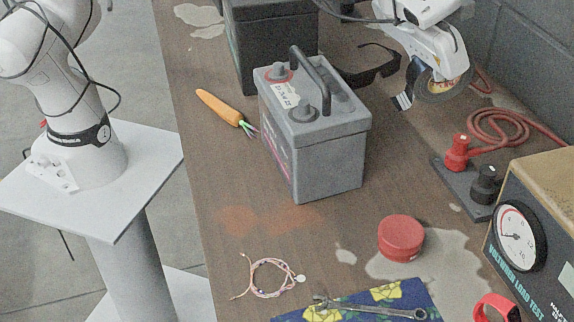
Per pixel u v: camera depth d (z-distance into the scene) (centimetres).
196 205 84.5
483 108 102.0
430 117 101.7
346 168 82.5
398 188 86.8
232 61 119.1
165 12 138.7
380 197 85.3
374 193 86.0
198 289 171.5
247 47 100.8
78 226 103.0
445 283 72.5
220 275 74.0
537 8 95.9
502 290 71.5
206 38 127.5
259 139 97.3
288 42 102.3
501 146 88.8
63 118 100.7
